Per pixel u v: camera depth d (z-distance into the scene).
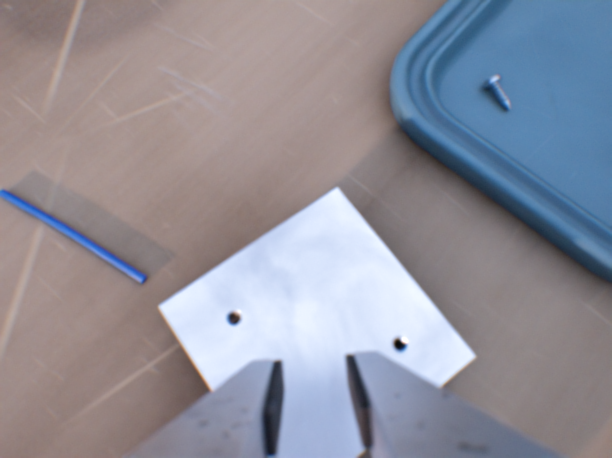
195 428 0.076
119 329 0.163
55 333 0.162
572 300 0.173
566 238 0.169
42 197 0.177
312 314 0.139
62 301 0.165
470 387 0.161
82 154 0.184
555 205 0.176
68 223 0.175
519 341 0.167
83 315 0.164
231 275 0.142
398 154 0.189
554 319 0.170
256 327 0.137
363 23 0.210
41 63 0.196
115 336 0.162
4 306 0.164
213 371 0.133
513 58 0.204
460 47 0.203
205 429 0.075
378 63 0.203
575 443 0.157
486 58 0.204
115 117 0.190
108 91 0.193
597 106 0.198
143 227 0.175
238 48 0.203
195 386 0.158
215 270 0.142
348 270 0.144
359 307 0.140
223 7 0.210
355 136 0.191
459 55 0.203
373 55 0.204
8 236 0.172
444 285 0.173
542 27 0.210
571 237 0.168
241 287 0.141
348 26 0.209
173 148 0.186
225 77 0.198
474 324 0.168
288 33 0.206
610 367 0.165
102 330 0.163
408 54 0.189
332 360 0.135
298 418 0.130
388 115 0.195
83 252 0.171
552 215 0.169
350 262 0.145
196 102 0.193
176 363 0.160
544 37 0.208
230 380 0.103
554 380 0.163
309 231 0.147
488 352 0.165
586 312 0.171
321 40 0.206
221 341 0.136
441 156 0.183
